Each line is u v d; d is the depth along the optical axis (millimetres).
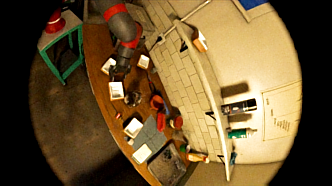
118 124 531
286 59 198
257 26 260
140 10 553
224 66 482
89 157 830
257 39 292
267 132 356
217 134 644
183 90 744
